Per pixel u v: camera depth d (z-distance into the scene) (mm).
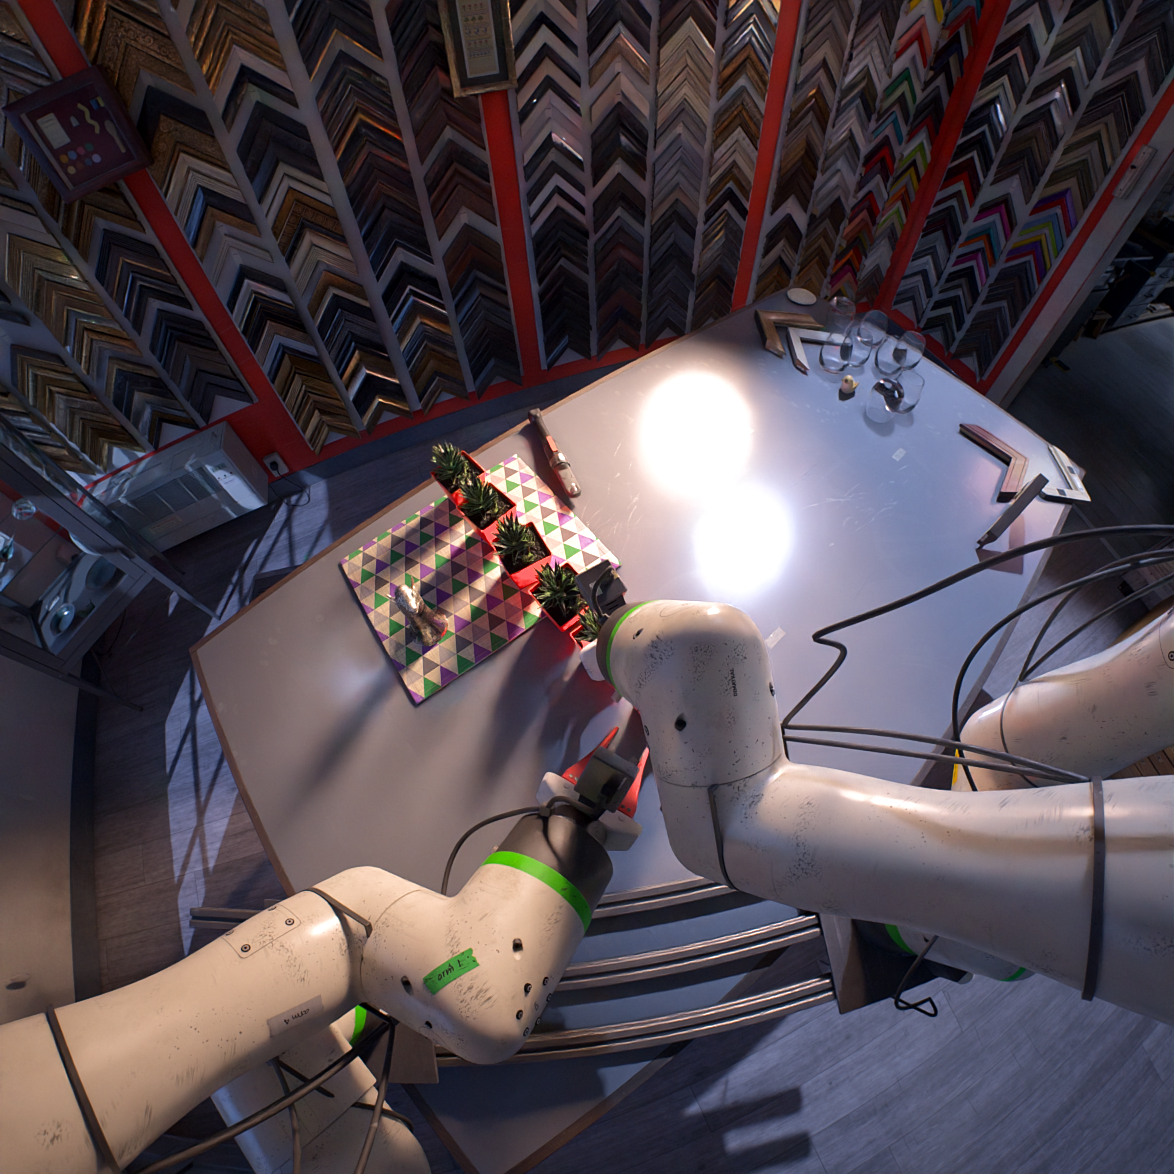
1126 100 976
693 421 1041
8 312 971
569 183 1472
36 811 1155
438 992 251
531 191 1457
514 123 1257
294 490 2145
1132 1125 735
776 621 796
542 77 1148
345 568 882
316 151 1106
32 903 1000
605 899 574
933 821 223
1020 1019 965
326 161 1142
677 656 316
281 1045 229
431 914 307
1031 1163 748
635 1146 919
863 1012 1056
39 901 1025
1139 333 2921
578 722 729
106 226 973
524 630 804
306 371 1683
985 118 1454
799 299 1292
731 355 1166
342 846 638
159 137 864
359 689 766
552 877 337
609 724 725
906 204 1963
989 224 1705
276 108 963
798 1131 903
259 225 1204
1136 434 2225
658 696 328
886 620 785
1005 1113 835
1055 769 218
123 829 1368
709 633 312
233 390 1591
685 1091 993
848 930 522
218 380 1528
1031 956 158
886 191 1851
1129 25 845
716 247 1900
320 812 664
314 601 854
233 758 705
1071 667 342
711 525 899
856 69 1326
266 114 952
